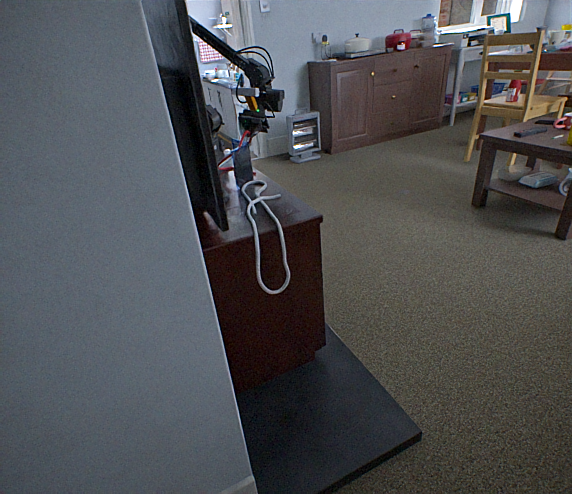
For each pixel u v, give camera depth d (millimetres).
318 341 1330
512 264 1855
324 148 3725
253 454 1096
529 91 2610
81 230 516
